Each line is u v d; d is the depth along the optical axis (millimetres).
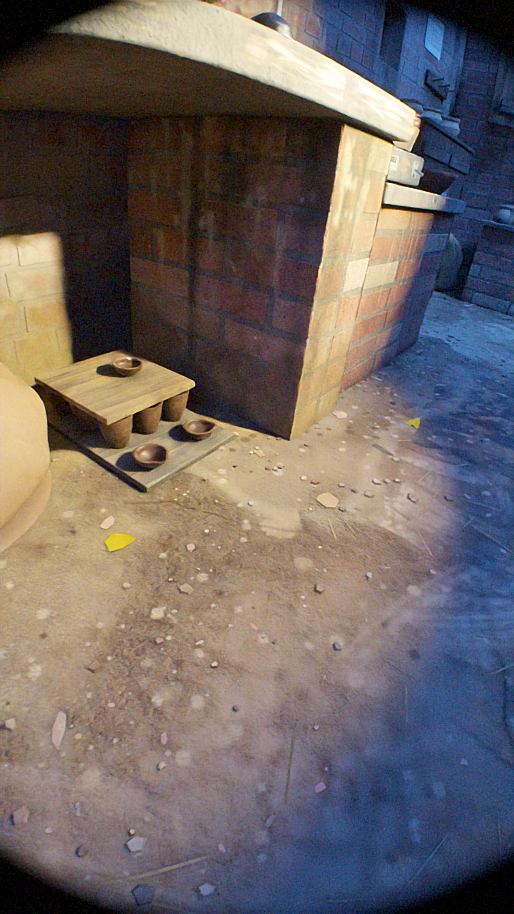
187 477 935
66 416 1055
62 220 1024
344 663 614
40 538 745
